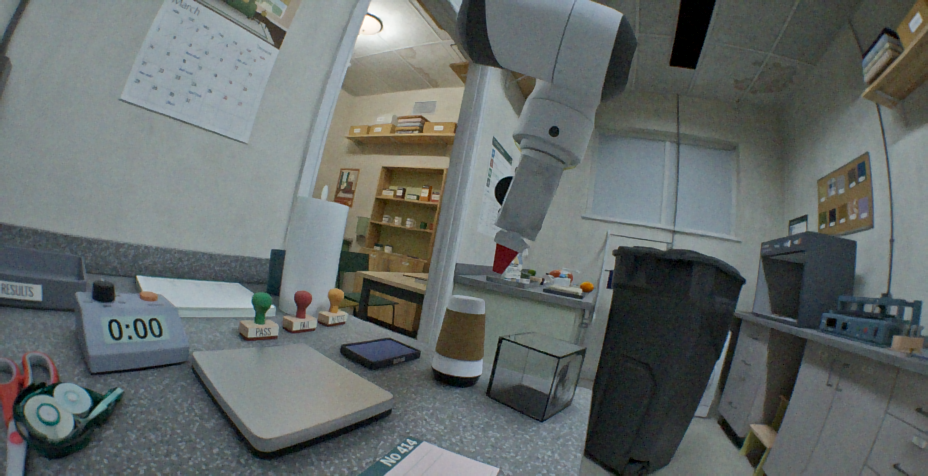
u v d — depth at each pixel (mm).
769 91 2001
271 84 634
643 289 1457
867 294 856
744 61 1840
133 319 202
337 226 548
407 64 3509
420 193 3891
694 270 1212
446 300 1580
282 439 173
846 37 861
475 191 1734
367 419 249
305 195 775
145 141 410
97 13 249
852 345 583
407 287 2089
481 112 1634
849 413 481
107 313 179
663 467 1287
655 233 2754
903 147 540
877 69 539
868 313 630
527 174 326
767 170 2259
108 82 316
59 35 199
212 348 295
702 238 2538
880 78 531
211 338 319
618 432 1330
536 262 3231
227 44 508
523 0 247
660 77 2595
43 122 221
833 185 1321
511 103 2072
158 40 376
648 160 2971
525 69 293
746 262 2300
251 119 608
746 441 1248
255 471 148
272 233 711
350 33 793
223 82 527
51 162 250
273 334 383
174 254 481
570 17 238
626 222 2872
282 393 228
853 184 1070
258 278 667
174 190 482
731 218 2499
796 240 1281
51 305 176
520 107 2258
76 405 95
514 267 1628
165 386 190
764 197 2262
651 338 1347
